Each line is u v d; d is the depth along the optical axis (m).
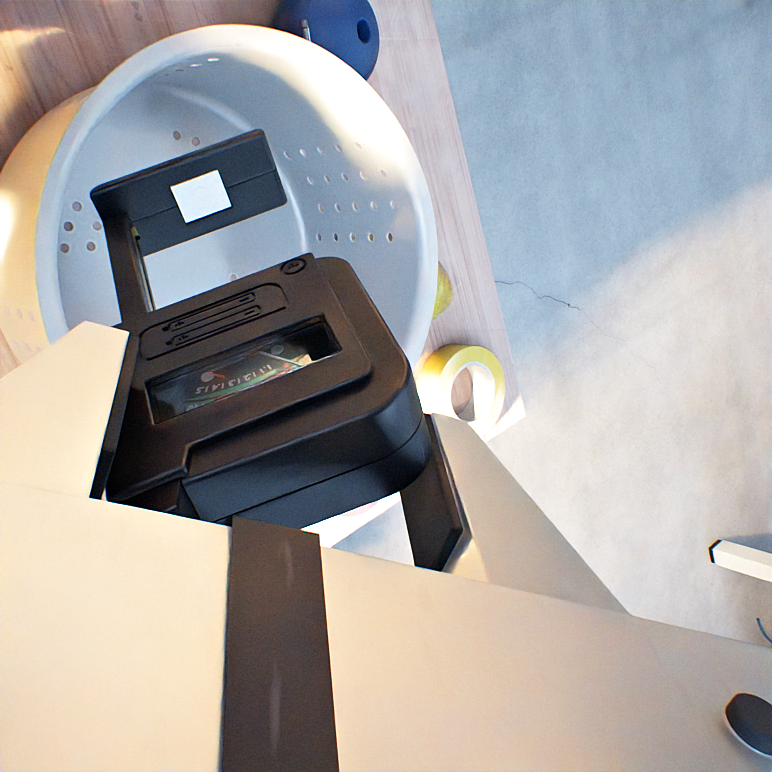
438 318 0.604
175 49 0.369
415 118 0.572
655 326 2.237
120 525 0.087
